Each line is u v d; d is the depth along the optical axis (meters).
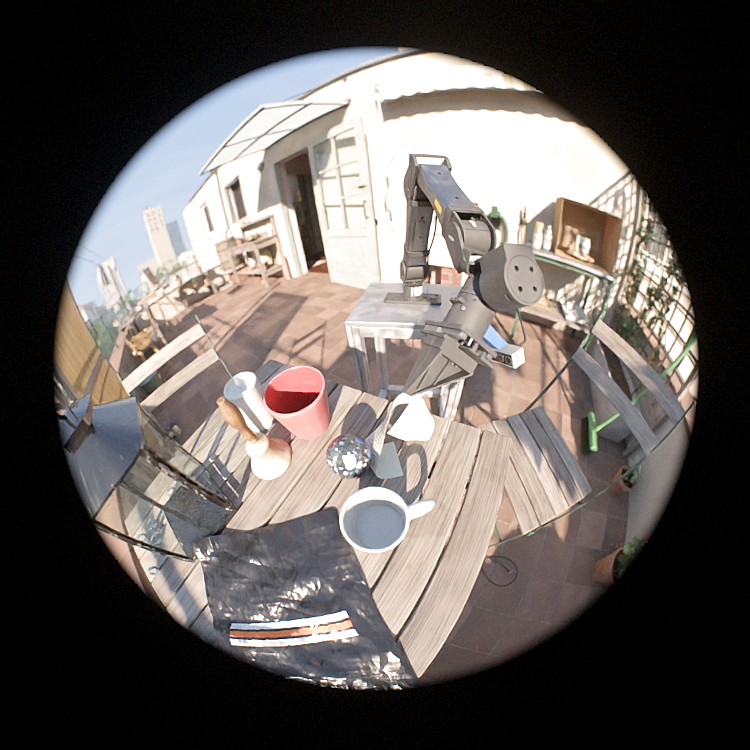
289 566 0.203
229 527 0.242
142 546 0.109
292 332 2.112
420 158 1.492
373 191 1.982
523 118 0.726
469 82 0.597
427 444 0.343
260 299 3.040
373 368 1.590
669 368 0.388
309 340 1.960
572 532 0.577
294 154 2.060
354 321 0.640
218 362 1.880
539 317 1.853
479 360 0.267
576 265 1.002
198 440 0.370
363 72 0.872
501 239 1.639
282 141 1.898
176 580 0.145
